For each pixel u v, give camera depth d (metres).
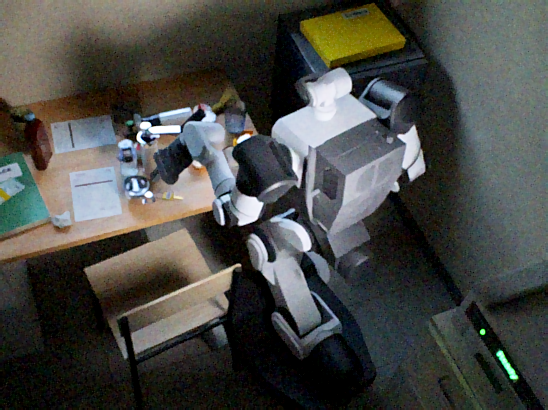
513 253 2.323
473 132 2.359
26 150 2.195
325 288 2.609
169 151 1.910
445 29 2.361
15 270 2.332
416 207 2.909
